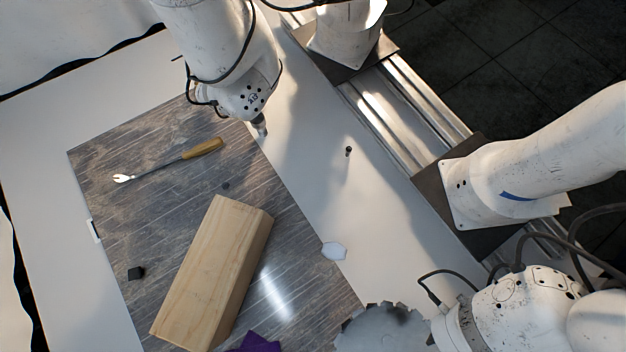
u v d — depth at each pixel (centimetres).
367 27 47.6
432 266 45.6
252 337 41.4
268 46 36.0
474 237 42.8
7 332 38.4
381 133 49.5
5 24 48.4
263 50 35.5
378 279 44.8
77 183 49.8
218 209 39.3
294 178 50.6
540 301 21.2
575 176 26.5
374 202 49.2
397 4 191.4
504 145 40.0
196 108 55.2
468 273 45.3
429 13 188.8
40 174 50.3
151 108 55.4
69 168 50.7
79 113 54.8
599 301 16.3
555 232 43.8
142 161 51.1
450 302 43.7
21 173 50.3
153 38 61.7
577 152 24.7
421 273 45.2
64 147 52.2
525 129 158.3
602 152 22.9
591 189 146.2
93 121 54.2
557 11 191.0
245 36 31.8
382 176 51.0
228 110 40.8
